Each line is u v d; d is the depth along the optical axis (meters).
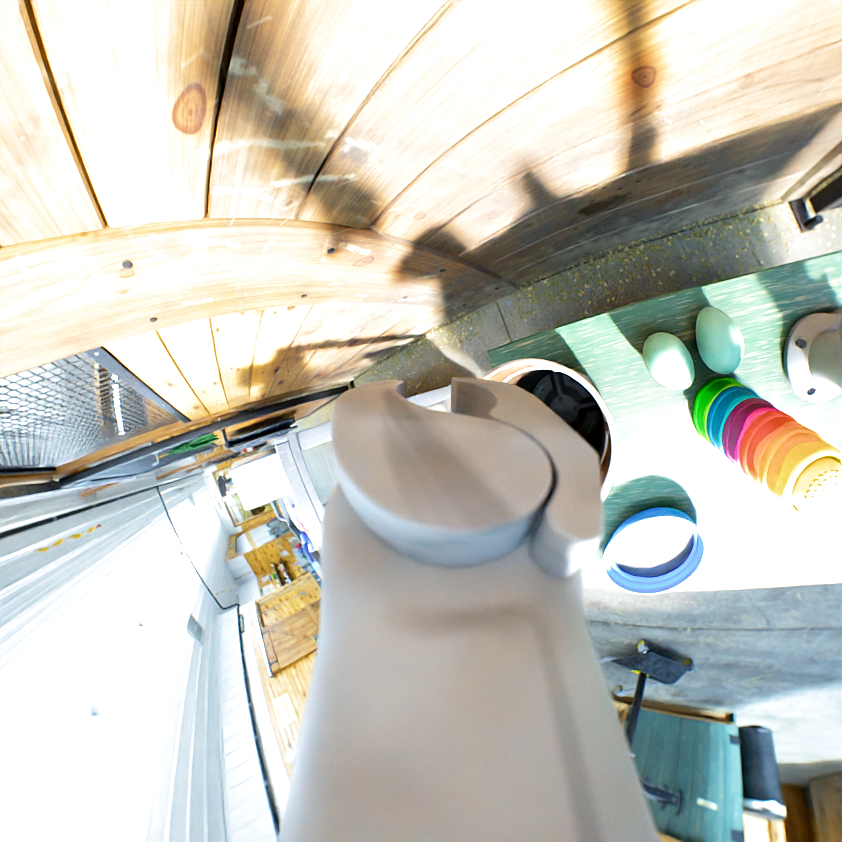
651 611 0.571
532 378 0.298
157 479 2.967
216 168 0.089
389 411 0.073
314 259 0.326
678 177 0.136
